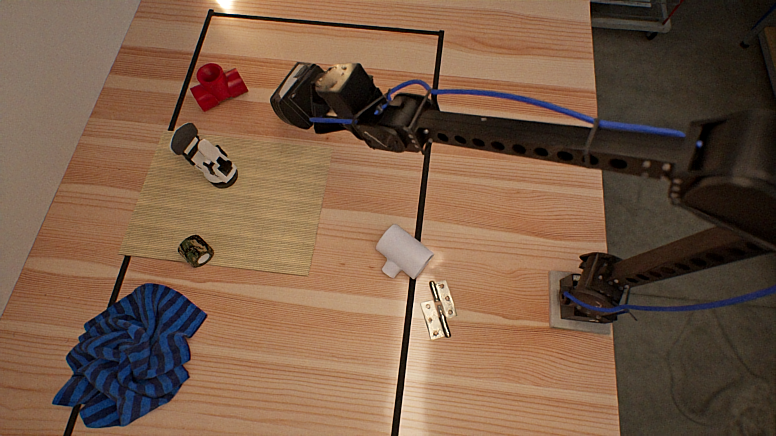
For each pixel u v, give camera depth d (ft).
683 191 1.237
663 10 6.269
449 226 3.044
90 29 3.288
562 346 2.746
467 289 2.879
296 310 2.827
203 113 3.389
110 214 3.074
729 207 1.157
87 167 3.212
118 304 2.820
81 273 2.916
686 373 4.829
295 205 3.086
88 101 3.345
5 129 2.698
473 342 2.754
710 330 5.001
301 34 3.685
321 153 3.243
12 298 2.853
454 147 3.279
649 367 4.851
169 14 3.766
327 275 2.913
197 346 2.743
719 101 6.177
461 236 3.017
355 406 2.615
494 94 1.630
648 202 5.596
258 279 2.902
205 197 3.108
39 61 2.883
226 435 2.557
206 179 3.161
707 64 6.420
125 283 2.891
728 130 1.170
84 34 3.235
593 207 3.099
